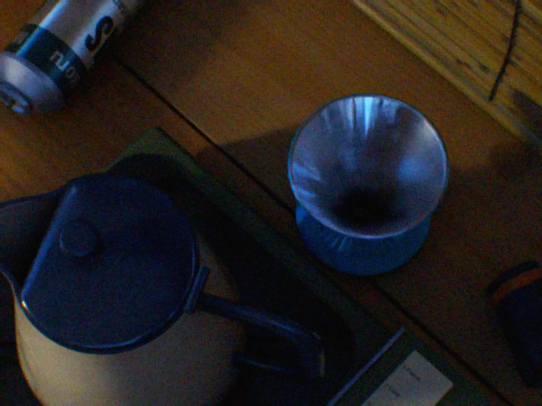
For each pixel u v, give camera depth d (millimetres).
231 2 1136
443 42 1067
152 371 793
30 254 843
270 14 1131
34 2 1139
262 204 1064
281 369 857
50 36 1049
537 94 1014
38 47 1045
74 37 1055
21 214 802
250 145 1084
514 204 1062
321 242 1028
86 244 749
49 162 1080
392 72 1108
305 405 929
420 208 962
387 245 1024
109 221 774
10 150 1085
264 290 962
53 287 760
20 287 846
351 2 1125
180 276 765
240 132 1089
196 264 770
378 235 941
